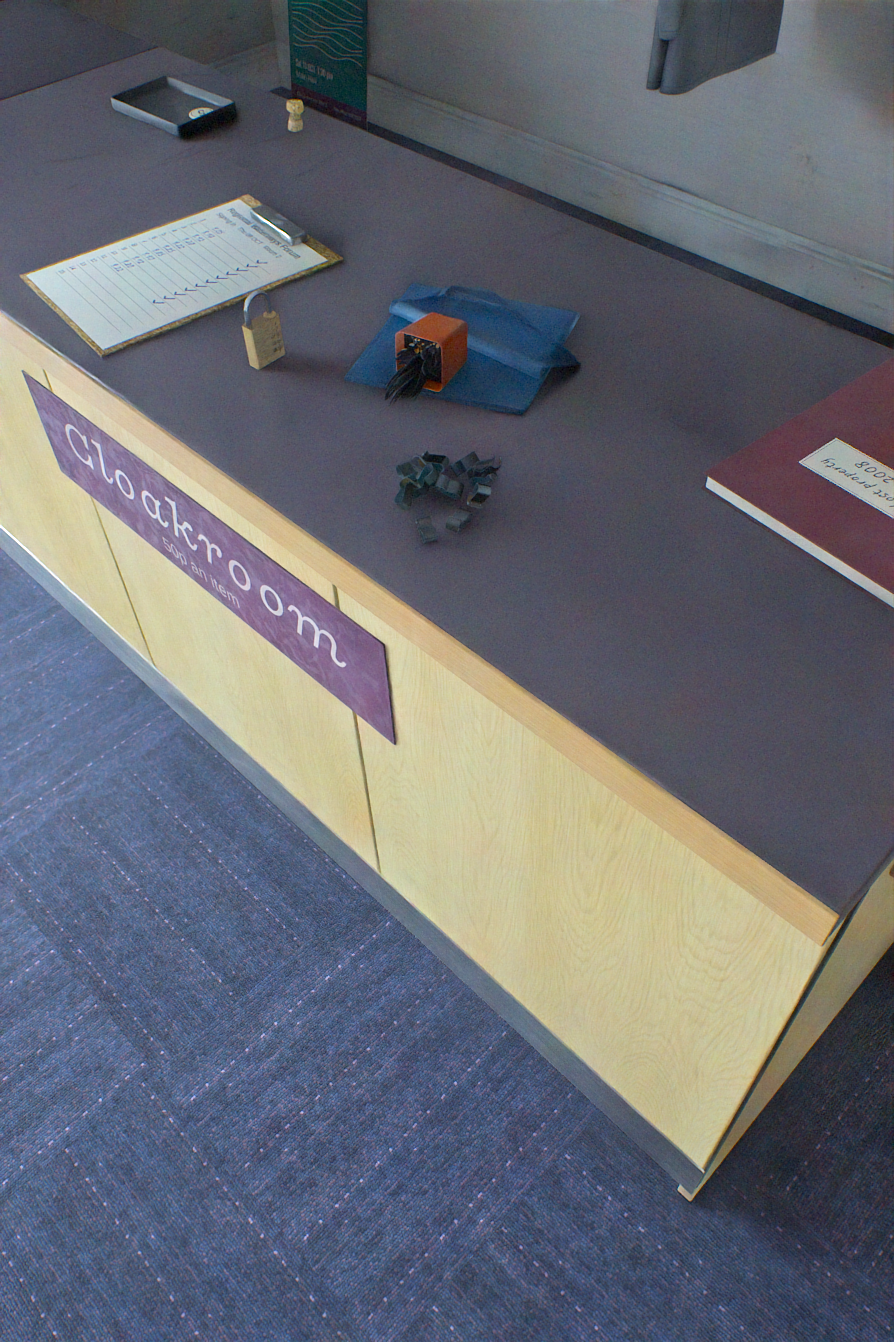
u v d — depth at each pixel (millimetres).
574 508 944
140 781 1861
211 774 1866
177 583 1424
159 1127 1470
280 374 1098
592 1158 1425
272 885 1716
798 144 2636
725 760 757
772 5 2331
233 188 1387
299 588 1117
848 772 747
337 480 981
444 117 3432
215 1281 1343
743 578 879
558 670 819
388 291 1202
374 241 1280
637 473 974
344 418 1044
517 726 939
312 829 1618
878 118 2461
